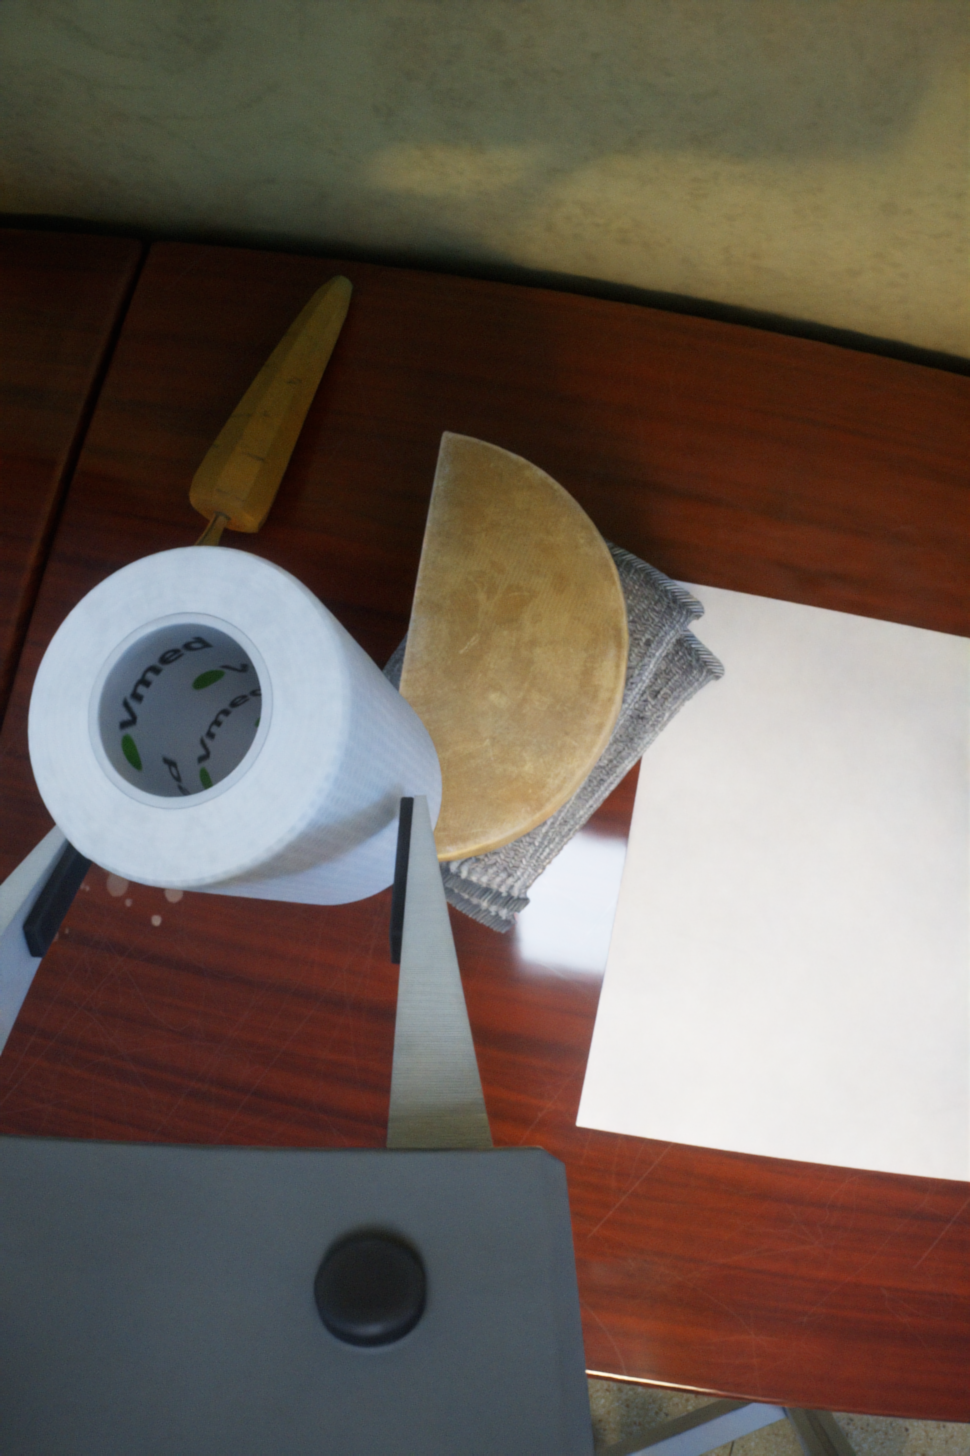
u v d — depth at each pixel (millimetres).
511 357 409
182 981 370
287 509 400
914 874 369
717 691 382
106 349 419
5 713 392
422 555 313
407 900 125
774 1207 350
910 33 258
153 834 119
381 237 424
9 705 391
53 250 426
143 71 336
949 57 263
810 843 372
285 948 371
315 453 404
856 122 300
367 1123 360
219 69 331
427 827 142
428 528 314
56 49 328
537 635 308
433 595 310
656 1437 1005
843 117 299
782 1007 362
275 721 121
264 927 373
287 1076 363
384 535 397
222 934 373
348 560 396
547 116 331
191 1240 53
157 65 332
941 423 400
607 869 373
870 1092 355
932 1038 358
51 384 414
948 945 364
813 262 379
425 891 127
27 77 345
